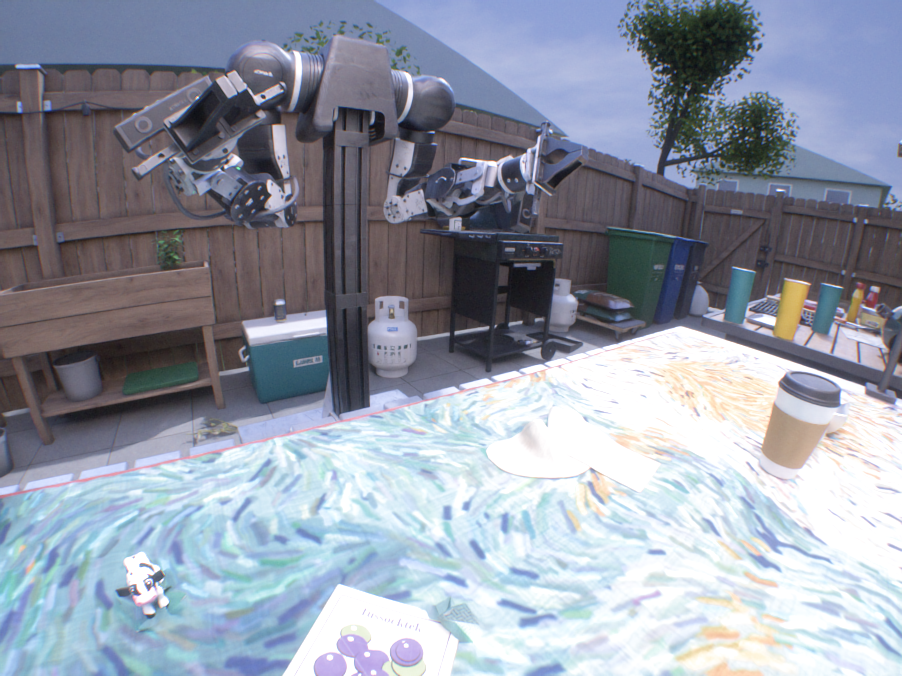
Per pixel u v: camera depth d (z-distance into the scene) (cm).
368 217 240.3
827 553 21.8
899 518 23.5
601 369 59.5
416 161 68.7
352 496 30.1
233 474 31.1
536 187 54.6
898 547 20.6
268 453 34.7
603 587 22.0
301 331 189.8
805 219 367.9
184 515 25.5
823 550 22.1
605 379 55.6
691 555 23.8
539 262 244.7
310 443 36.9
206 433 159.5
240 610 18.8
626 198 403.8
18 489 24.2
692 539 25.2
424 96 59.4
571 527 27.4
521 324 359.6
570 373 57.4
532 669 16.8
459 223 208.3
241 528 25.3
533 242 227.2
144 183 161.6
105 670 13.4
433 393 49.5
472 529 27.2
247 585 20.7
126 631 15.8
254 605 19.4
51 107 119.9
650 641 17.8
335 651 17.2
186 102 33.4
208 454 33.4
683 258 373.2
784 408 30.2
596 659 17.2
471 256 238.5
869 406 47.0
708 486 31.3
